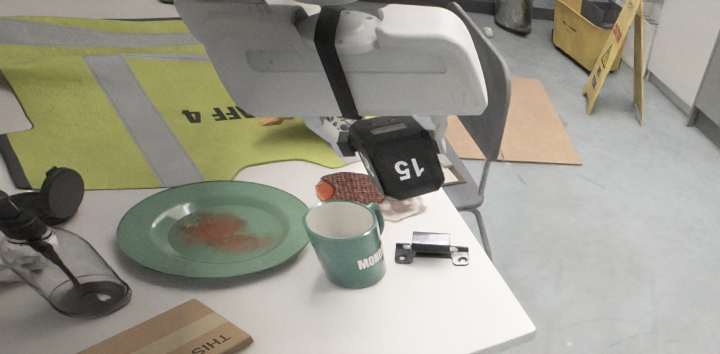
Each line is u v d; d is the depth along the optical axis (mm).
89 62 684
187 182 633
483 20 2980
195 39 829
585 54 2890
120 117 667
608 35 2813
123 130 655
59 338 470
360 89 374
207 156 673
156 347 481
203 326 510
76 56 679
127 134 653
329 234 603
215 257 575
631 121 2755
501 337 642
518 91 2533
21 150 584
